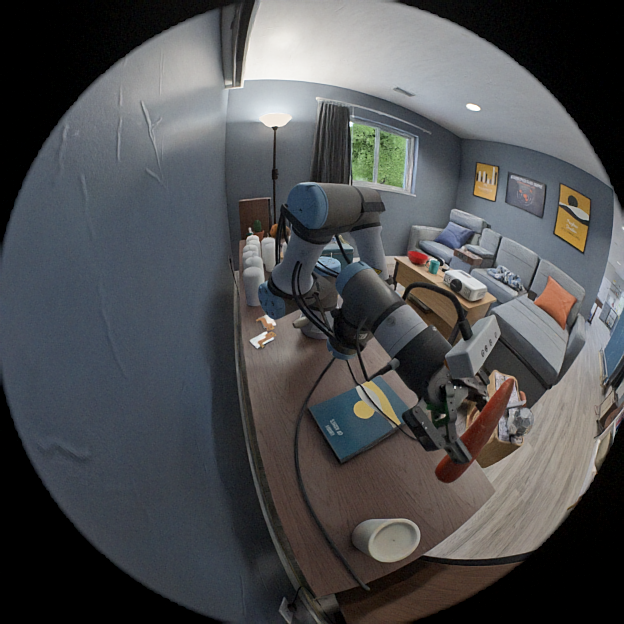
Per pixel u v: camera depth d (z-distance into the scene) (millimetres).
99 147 67
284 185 1851
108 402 112
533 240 1469
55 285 60
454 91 728
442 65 418
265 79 1025
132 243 199
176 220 388
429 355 201
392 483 270
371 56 593
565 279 921
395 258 1706
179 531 101
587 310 776
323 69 894
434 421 194
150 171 214
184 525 119
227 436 524
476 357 137
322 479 286
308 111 1403
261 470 745
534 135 551
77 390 73
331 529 203
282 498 251
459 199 2479
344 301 301
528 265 1383
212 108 585
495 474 566
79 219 80
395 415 380
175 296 376
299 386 460
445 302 1283
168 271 344
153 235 269
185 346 394
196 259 584
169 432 217
